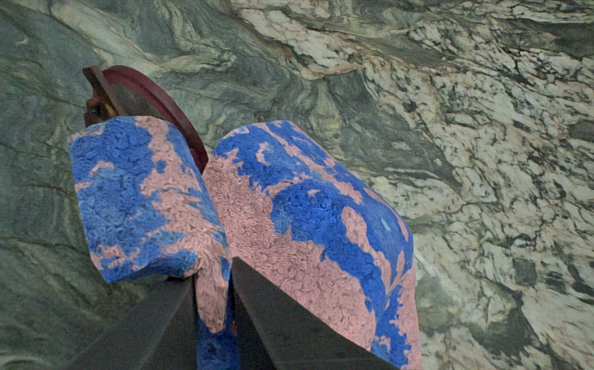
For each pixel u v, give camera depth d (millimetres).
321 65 220
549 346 163
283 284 99
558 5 302
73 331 130
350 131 200
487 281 173
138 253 58
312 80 212
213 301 63
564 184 213
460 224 185
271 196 106
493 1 294
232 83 200
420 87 228
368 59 231
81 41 194
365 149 196
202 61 203
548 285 178
